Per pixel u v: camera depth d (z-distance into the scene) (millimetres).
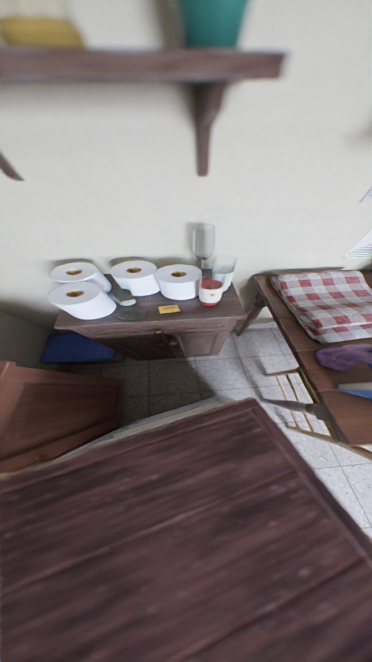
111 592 244
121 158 341
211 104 228
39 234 483
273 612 235
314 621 231
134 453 336
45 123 291
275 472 320
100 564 259
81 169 353
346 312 546
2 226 454
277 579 251
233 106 289
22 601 240
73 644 222
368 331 542
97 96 269
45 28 174
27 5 164
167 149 334
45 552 265
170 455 334
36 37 177
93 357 1014
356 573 254
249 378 1176
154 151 335
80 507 293
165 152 338
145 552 265
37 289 719
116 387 1009
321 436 707
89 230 483
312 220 506
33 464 407
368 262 712
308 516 287
